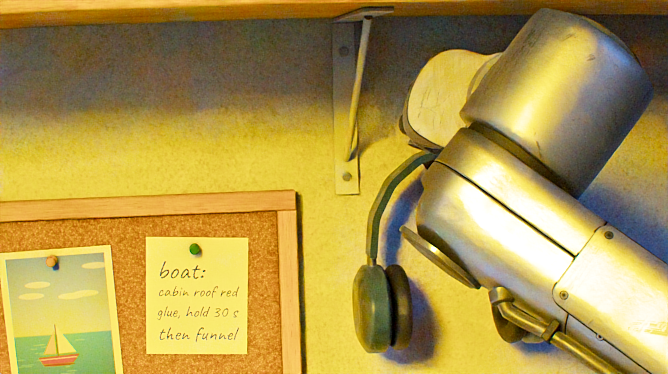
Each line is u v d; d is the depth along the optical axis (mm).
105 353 870
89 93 854
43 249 854
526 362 931
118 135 861
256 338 885
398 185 896
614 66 493
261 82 870
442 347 919
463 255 500
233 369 886
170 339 875
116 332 869
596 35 494
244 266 875
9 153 852
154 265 866
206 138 871
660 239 932
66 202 846
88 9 610
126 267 864
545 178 495
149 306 869
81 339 866
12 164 853
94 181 864
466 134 513
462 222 497
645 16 903
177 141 868
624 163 918
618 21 901
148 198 854
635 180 922
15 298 855
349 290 902
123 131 861
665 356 451
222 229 870
